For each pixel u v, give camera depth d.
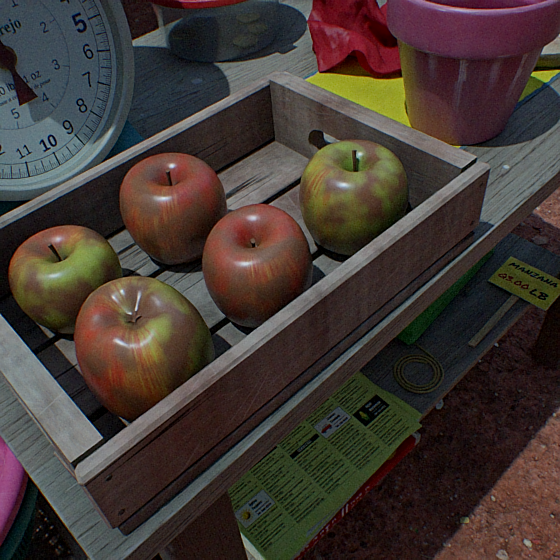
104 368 0.318
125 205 0.417
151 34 0.761
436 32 0.460
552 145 0.537
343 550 1.021
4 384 0.405
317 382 0.387
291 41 0.717
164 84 0.670
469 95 0.499
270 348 0.334
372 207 0.397
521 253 1.125
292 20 0.756
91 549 0.325
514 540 1.012
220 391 0.320
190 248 0.425
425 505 1.063
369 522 1.051
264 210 0.380
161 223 0.407
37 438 0.375
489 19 0.440
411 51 0.498
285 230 0.367
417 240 0.393
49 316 0.383
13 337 0.338
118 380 0.318
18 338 0.338
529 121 0.565
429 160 0.428
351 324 0.388
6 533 0.563
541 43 0.464
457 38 0.455
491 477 1.090
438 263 0.436
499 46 0.454
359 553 1.018
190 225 0.410
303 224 0.475
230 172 0.529
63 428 0.295
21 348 0.332
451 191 0.398
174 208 0.403
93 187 0.447
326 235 0.418
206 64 0.695
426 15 0.458
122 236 0.482
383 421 0.861
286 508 0.786
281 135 0.545
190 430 0.319
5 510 0.564
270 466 0.828
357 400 0.888
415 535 1.031
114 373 0.317
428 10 0.455
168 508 0.338
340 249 0.426
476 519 1.041
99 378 0.324
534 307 1.349
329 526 0.800
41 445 0.371
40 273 0.373
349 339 0.397
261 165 0.533
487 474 1.095
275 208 0.381
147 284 0.338
